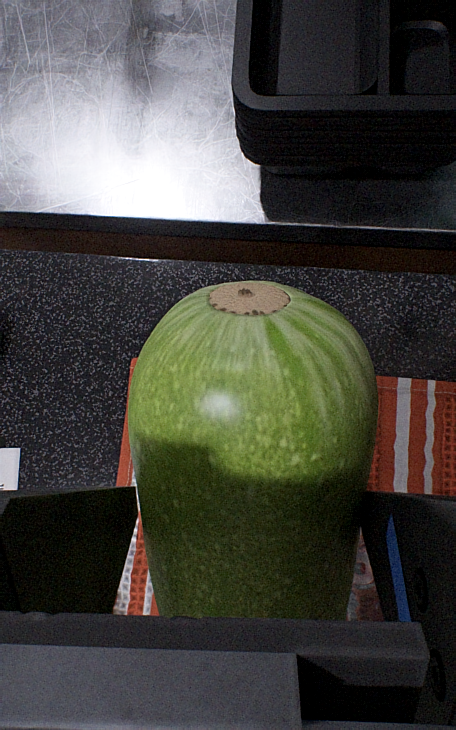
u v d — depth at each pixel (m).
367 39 0.368
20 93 0.481
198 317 0.136
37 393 0.407
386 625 0.058
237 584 0.142
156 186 0.451
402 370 0.383
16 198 0.462
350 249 0.476
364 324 0.392
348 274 0.400
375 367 0.385
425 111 0.329
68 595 0.105
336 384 0.128
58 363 0.410
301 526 0.133
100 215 0.451
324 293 0.399
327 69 0.391
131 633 0.058
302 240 0.456
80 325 0.414
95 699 0.052
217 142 0.452
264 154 0.385
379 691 0.058
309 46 0.396
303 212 0.433
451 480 0.363
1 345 0.417
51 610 0.096
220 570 0.141
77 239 0.516
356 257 0.492
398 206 0.426
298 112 0.338
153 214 0.446
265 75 0.394
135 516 0.167
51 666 0.055
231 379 0.124
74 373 0.407
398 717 0.060
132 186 0.453
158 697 0.052
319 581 0.147
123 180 0.455
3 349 0.416
